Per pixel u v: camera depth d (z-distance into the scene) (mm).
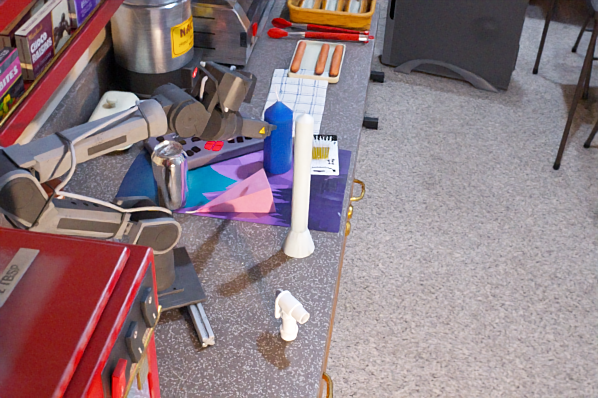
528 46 4134
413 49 3797
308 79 1952
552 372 2431
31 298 680
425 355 2466
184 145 1677
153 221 1227
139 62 1794
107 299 690
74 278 701
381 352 2469
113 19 1769
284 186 1619
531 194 3135
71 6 1443
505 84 3730
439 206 3054
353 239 2885
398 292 2679
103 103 1732
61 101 1660
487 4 3544
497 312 2622
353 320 2571
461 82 3813
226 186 1612
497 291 2700
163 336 1295
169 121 1167
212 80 1212
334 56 2013
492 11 3554
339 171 1666
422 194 3110
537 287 2722
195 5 1906
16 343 641
